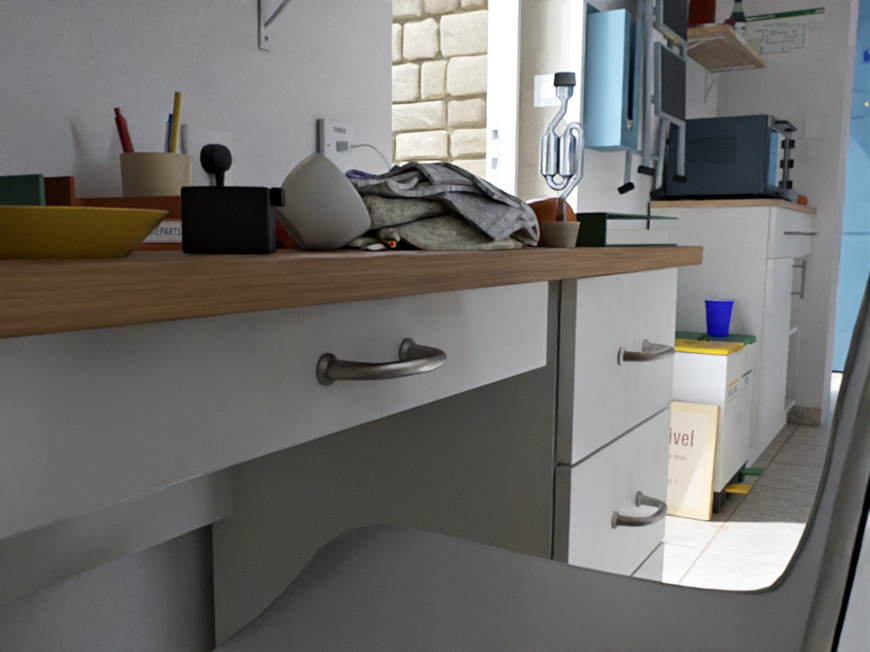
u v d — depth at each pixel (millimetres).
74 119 961
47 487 371
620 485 1021
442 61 3274
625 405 1014
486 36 3164
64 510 379
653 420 1125
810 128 3428
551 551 897
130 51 1020
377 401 590
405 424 970
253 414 481
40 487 368
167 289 355
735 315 2749
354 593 733
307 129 1313
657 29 2543
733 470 2539
